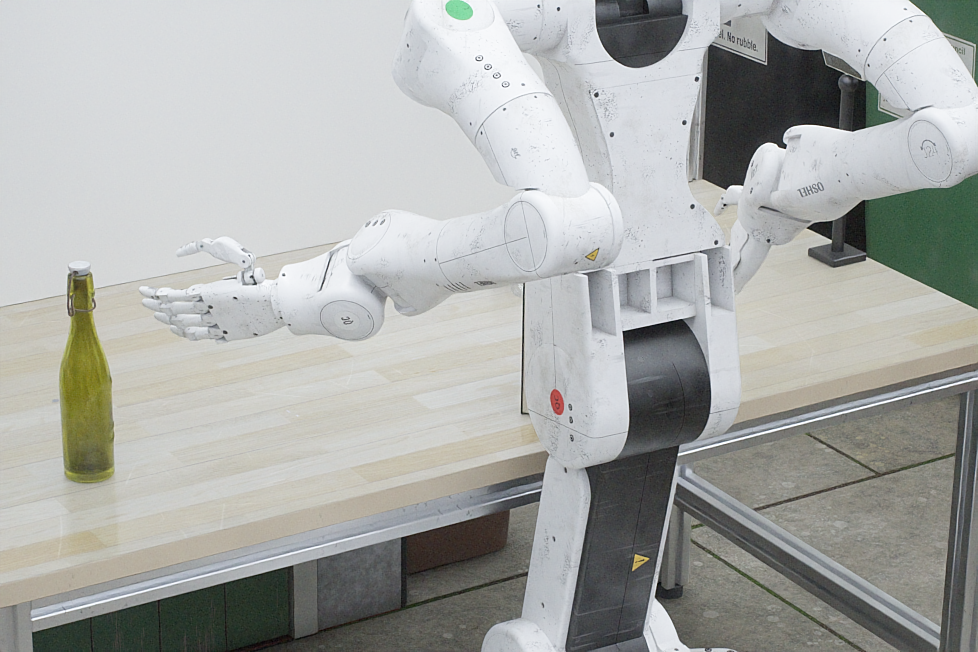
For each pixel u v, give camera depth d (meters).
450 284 2.776
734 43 5.508
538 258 2.613
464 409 3.306
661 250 2.941
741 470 4.835
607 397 2.917
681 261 2.958
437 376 3.402
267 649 4.197
